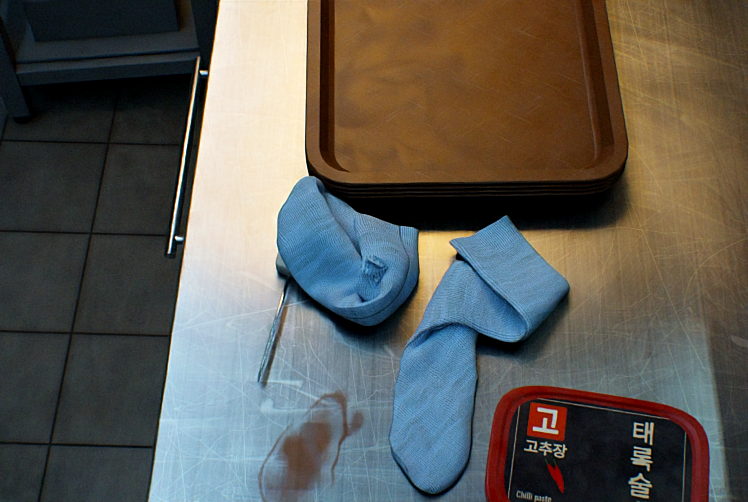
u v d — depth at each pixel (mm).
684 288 1078
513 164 1124
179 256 2101
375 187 1093
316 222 1045
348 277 1047
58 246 2111
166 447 992
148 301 2052
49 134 2244
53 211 2151
